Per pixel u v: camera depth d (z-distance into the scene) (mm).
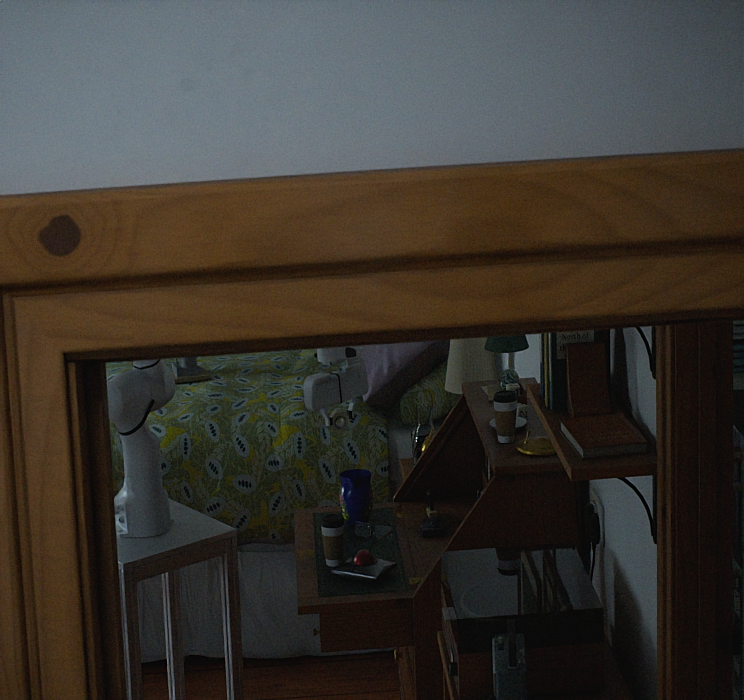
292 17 1151
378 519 5316
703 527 3610
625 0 1158
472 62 1161
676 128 1174
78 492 1197
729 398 3579
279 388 6787
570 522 4684
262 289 1168
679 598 3645
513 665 3790
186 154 1162
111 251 1149
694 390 3573
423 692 4744
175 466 6453
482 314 1177
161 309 1167
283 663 6610
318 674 6502
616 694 4033
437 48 1158
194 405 6621
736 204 1161
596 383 4065
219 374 6961
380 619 4727
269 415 6582
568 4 1157
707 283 1181
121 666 1277
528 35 1159
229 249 1152
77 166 1160
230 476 6453
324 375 5022
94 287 1163
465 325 1180
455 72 1161
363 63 1158
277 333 1173
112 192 1146
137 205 1144
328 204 1150
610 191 1156
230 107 1159
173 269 1153
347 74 1158
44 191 1162
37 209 1142
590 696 4032
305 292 1170
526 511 4673
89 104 1154
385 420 6580
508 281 1174
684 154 1163
